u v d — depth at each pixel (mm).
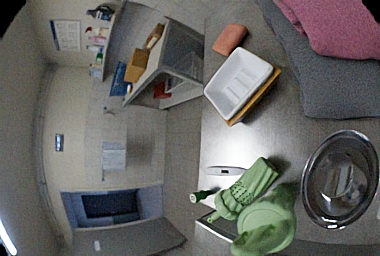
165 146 2397
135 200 4036
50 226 747
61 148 1128
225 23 241
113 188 1719
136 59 870
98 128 1568
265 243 54
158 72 802
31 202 480
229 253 207
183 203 1908
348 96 59
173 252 1671
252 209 93
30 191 528
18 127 383
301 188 98
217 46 232
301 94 130
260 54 183
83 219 2520
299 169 139
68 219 1071
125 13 598
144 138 2120
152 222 2110
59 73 964
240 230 98
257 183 150
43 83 778
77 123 1326
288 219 67
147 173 2166
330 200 88
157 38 799
